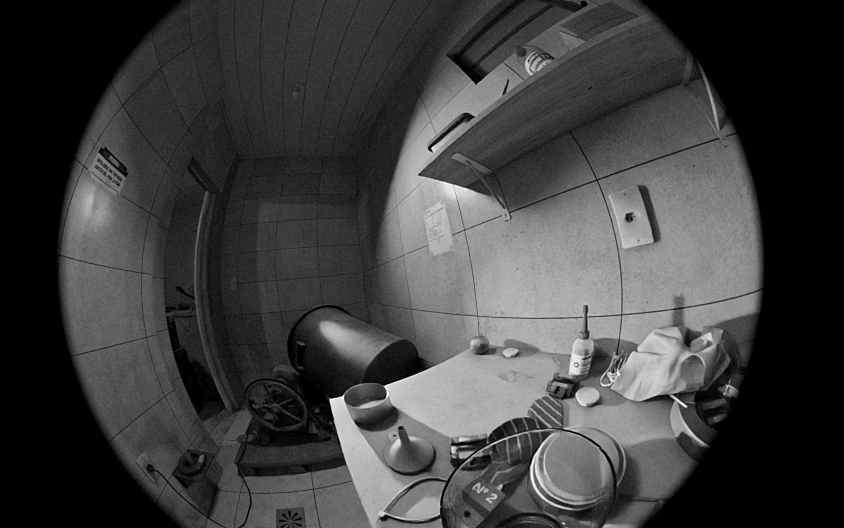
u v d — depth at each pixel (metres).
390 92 0.961
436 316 0.736
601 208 0.188
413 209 0.830
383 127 1.108
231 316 0.936
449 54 0.399
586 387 0.126
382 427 0.195
